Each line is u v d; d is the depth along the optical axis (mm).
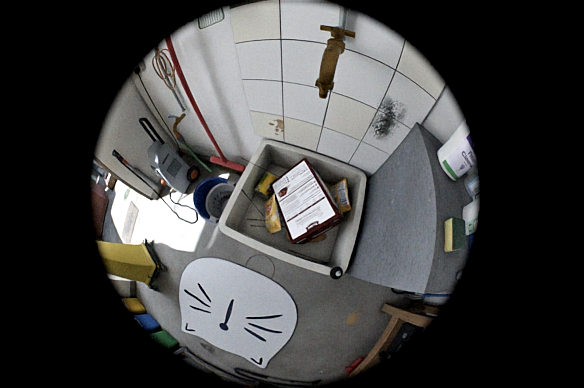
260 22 163
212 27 163
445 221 145
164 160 756
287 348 630
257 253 942
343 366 461
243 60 300
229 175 1171
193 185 1146
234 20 148
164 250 914
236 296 810
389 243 296
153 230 977
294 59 270
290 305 790
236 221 604
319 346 625
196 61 303
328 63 131
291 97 402
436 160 204
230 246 958
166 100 543
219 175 1174
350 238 475
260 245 474
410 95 203
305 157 623
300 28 170
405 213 269
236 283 850
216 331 664
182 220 1025
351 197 624
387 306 664
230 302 789
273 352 605
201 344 570
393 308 586
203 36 193
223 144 855
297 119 487
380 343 420
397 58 136
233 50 267
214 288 824
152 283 765
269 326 719
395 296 734
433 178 184
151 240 937
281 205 582
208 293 804
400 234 263
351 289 817
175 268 863
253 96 440
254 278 868
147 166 878
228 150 907
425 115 215
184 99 526
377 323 652
